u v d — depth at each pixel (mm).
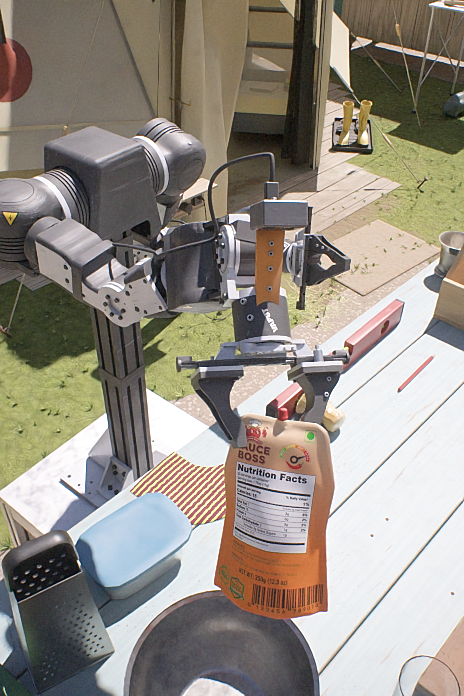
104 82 2774
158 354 2490
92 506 1370
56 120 2725
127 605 899
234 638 832
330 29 3345
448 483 1074
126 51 2803
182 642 819
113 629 872
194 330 2603
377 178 3736
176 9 2667
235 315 631
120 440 1314
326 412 1143
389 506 1036
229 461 634
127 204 966
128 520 943
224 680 821
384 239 3190
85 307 2720
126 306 775
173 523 940
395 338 1372
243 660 828
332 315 2704
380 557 964
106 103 2761
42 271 859
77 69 2770
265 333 610
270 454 610
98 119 2747
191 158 1037
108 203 934
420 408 1210
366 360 1315
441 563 958
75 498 1386
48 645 766
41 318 2656
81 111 2744
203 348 2522
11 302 2739
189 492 1046
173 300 712
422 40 5183
